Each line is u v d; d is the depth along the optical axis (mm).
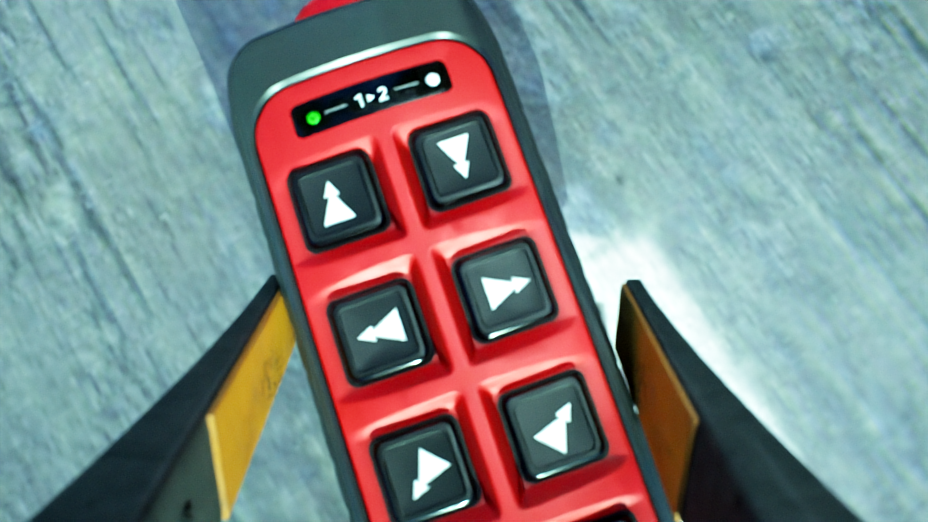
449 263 154
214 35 204
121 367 187
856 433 184
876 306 190
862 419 185
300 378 186
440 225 152
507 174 157
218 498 118
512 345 149
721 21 205
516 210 154
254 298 151
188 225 194
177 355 187
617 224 194
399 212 153
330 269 152
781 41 204
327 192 155
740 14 205
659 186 196
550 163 197
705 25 204
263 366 142
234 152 197
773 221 194
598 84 201
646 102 200
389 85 158
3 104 200
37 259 192
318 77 158
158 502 94
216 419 114
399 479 144
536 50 203
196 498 108
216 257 192
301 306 152
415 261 151
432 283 149
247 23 204
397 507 143
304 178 155
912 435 184
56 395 185
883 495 181
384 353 149
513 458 146
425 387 146
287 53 159
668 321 145
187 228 193
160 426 107
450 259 154
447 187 155
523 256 152
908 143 198
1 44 203
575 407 147
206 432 112
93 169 196
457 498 143
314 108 157
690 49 203
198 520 109
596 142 198
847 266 192
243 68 160
